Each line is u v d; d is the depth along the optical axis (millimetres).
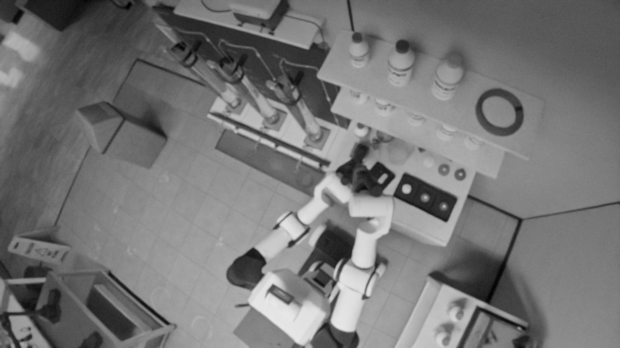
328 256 2194
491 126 813
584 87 663
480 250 2129
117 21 3606
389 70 854
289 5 1006
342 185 1161
